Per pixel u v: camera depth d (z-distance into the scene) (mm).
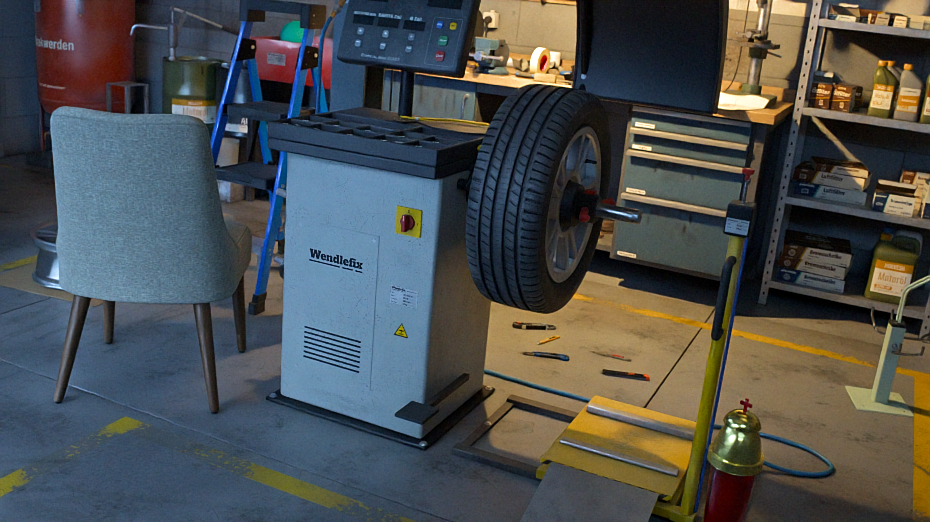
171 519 2218
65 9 5399
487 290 2489
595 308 3991
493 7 4908
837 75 4253
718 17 2788
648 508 2336
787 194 4130
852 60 4210
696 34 2853
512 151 2304
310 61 3611
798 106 3973
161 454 2505
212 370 2746
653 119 4001
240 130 5296
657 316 3961
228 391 2912
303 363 2812
